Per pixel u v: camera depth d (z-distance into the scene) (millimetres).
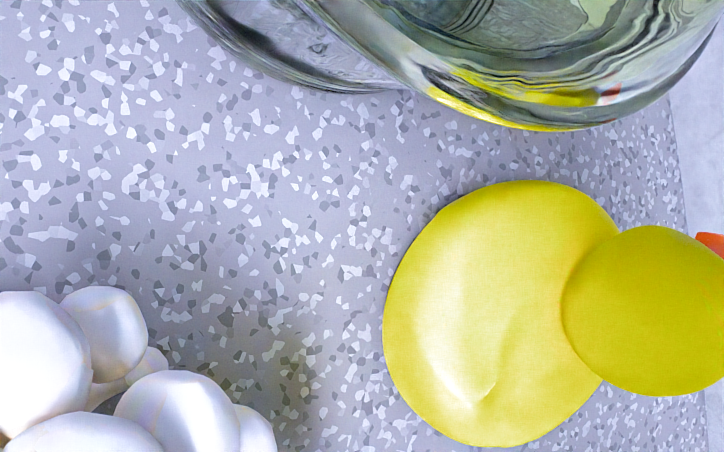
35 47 139
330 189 177
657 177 251
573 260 169
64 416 75
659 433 255
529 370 166
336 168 178
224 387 163
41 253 140
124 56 149
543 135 218
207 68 159
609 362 150
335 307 178
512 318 162
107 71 147
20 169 138
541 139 217
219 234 161
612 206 237
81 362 83
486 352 155
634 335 143
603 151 234
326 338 177
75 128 144
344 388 180
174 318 156
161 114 154
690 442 268
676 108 266
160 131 154
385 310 174
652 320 140
